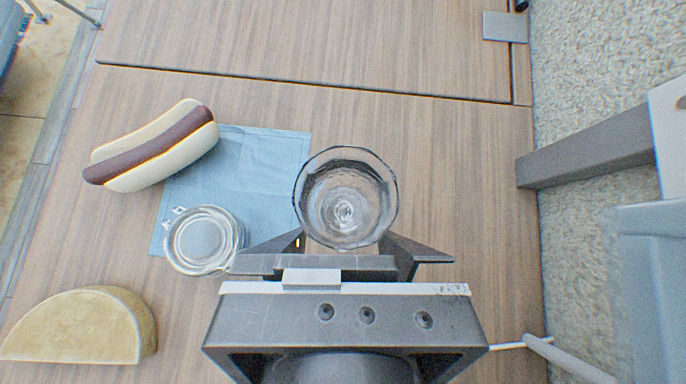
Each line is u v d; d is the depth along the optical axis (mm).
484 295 289
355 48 351
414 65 347
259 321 86
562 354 233
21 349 242
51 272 284
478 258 297
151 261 289
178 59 341
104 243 292
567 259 271
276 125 325
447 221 305
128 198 303
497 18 362
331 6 364
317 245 296
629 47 230
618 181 228
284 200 305
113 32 348
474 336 85
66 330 246
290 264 99
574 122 279
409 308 92
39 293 280
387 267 99
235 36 350
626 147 194
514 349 278
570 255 268
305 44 350
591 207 251
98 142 316
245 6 361
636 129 188
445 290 98
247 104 330
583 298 250
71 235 293
